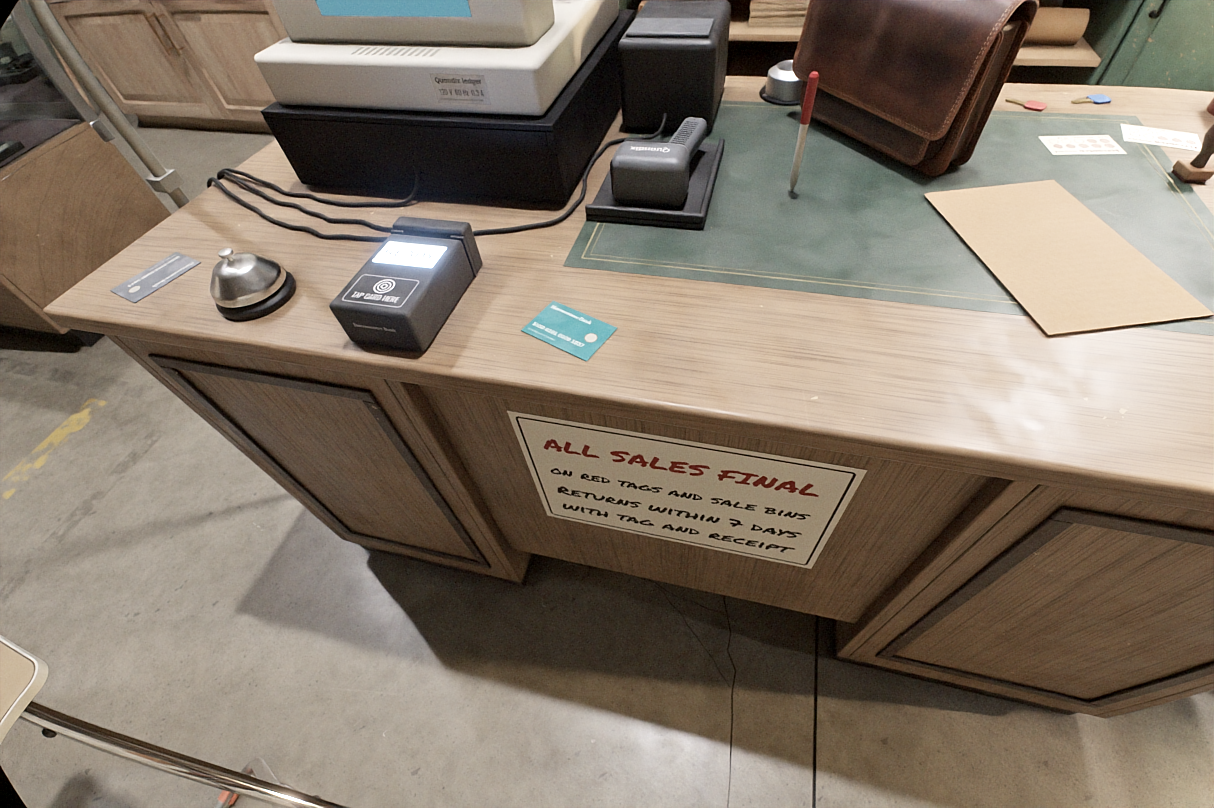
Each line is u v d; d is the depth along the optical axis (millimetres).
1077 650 698
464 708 1001
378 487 855
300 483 932
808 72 750
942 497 543
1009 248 577
